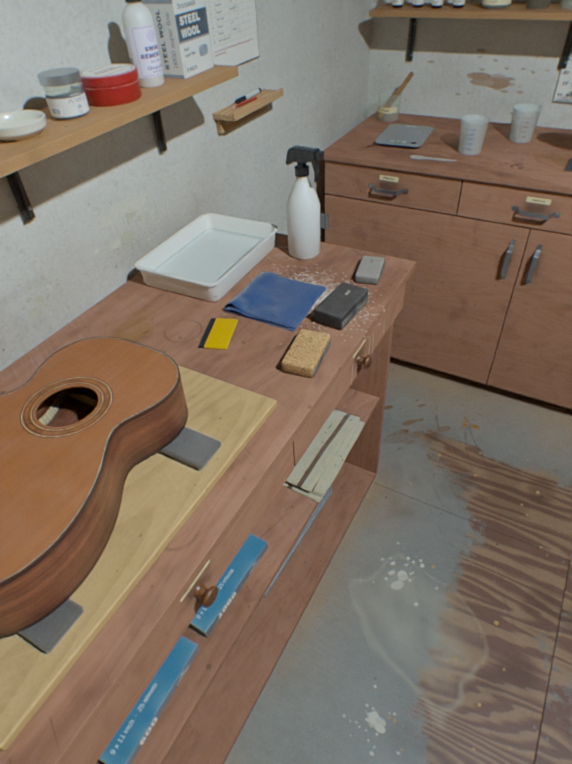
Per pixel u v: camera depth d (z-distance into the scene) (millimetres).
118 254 1216
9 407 764
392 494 1829
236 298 1130
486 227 1720
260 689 1313
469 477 1865
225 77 1090
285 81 1607
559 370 1911
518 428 2024
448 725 1309
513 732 1291
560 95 1837
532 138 1833
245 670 1348
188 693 987
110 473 701
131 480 785
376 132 1971
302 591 1496
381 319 1185
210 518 747
